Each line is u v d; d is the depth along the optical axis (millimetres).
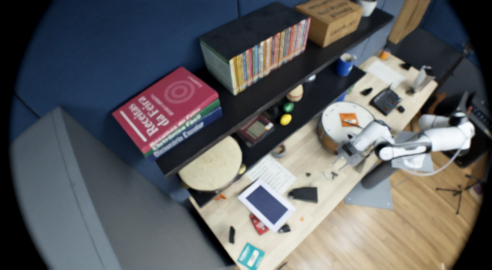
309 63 672
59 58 393
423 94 1633
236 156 836
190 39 590
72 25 372
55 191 339
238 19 603
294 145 1431
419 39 2269
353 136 1118
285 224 1170
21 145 396
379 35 1672
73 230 304
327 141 1358
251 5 647
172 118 480
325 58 683
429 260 1728
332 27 660
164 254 468
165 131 462
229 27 581
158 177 932
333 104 1435
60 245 290
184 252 624
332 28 664
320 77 1109
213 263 886
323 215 1186
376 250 1835
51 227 305
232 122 562
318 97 1037
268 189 1252
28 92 382
